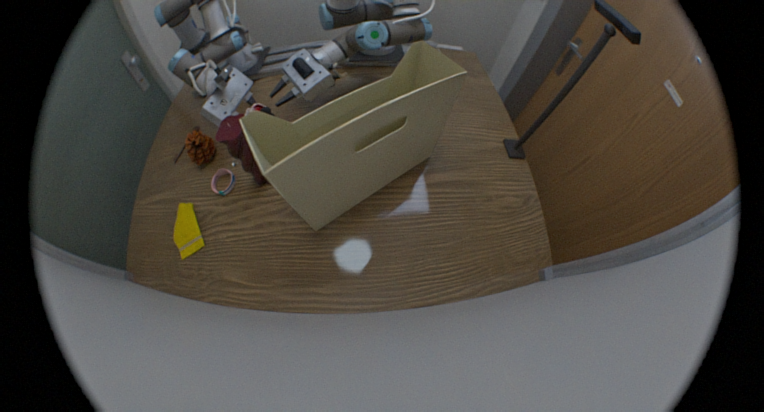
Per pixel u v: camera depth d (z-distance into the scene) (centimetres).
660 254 13.8
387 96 40.5
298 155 22.9
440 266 44.9
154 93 54.7
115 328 5.6
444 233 47.5
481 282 44.1
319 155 25.5
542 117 42.1
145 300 19.9
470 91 64.3
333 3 40.2
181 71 29.2
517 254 46.6
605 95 48.2
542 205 97.0
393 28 37.2
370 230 46.7
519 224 49.3
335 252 44.7
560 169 82.5
